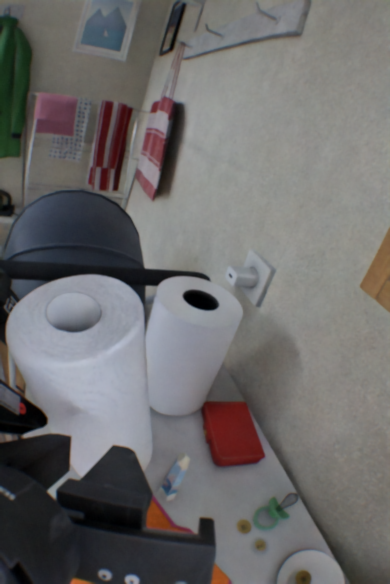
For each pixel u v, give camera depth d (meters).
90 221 0.698
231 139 0.701
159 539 0.083
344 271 0.406
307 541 0.347
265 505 0.384
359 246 0.383
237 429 0.485
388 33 0.301
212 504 0.381
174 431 0.479
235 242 0.673
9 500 0.069
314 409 0.437
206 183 0.815
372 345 0.356
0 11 1.026
